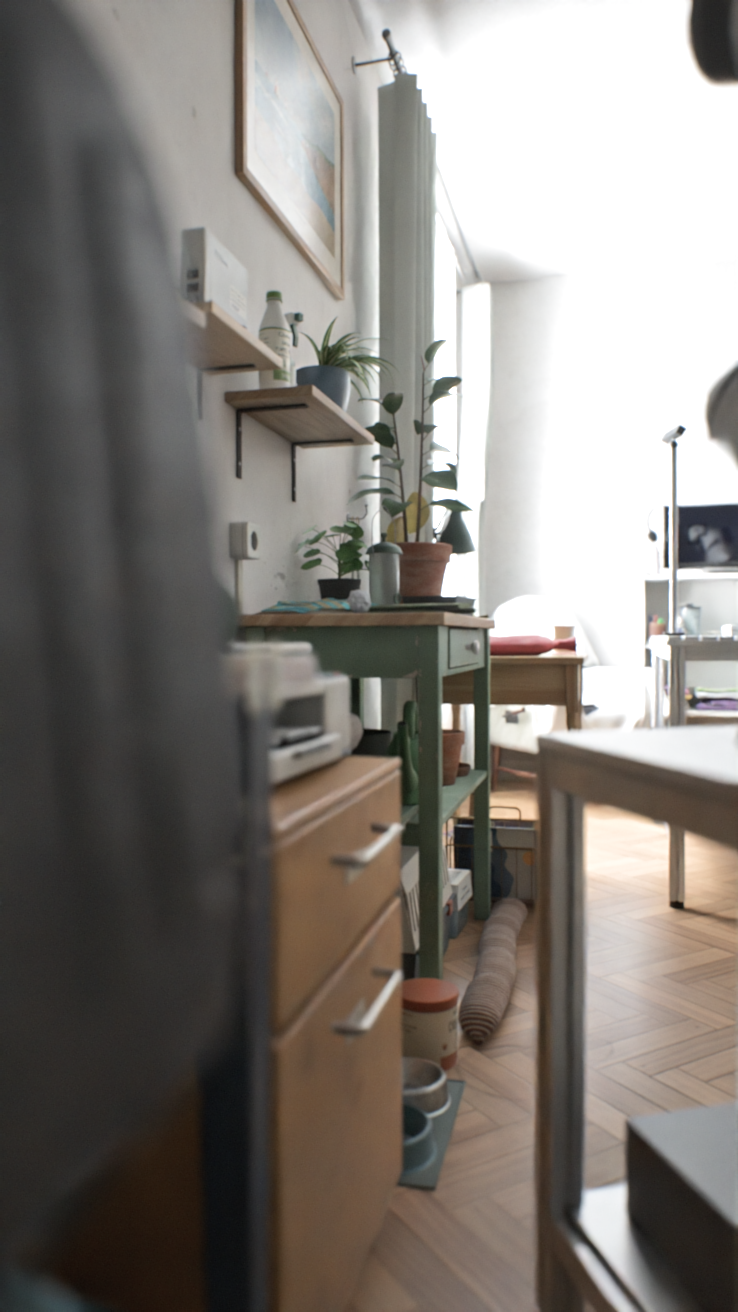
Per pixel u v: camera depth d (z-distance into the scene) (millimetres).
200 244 1516
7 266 215
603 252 4476
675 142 3469
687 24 812
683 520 4433
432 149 2952
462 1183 1261
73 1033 208
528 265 4634
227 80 1830
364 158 2862
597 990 1954
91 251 254
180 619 283
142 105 1495
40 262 224
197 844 278
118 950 226
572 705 2479
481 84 3102
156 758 260
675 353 4630
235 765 312
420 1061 1541
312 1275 822
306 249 2249
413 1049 1588
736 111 3259
